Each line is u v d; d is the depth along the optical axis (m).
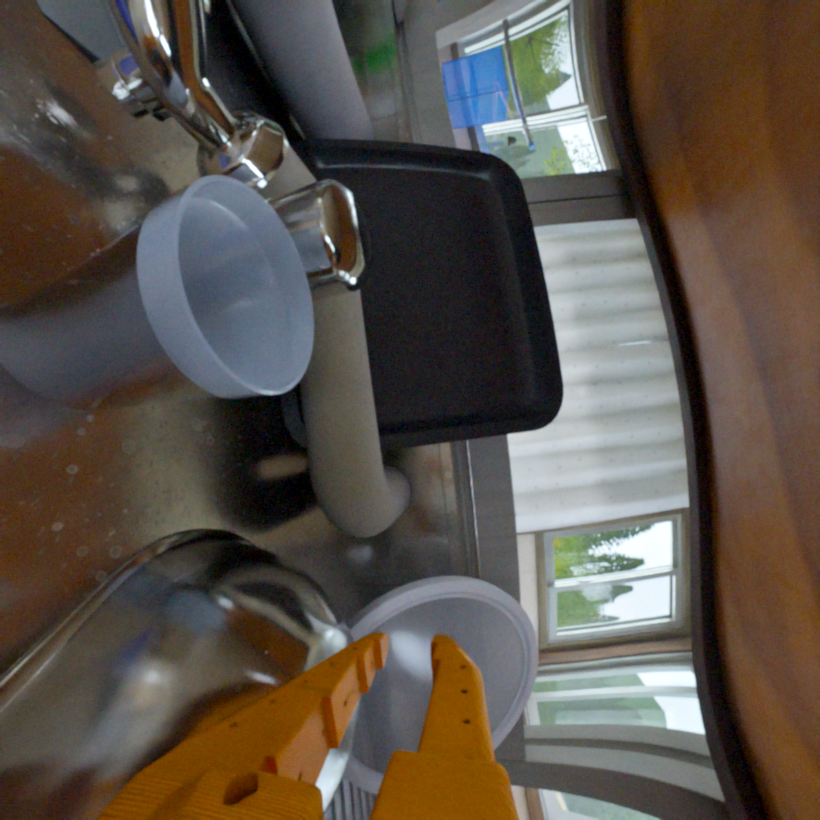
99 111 0.127
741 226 0.210
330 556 0.323
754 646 0.240
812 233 0.174
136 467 0.135
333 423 0.224
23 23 0.114
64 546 0.100
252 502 0.220
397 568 0.331
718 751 0.284
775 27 0.196
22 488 0.092
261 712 0.058
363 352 0.246
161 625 0.101
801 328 0.182
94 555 0.109
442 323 0.325
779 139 0.188
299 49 0.226
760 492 0.222
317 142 0.283
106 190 0.124
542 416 0.324
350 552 0.343
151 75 0.110
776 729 0.239
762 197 0.196
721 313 0.242
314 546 0.295
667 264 0.303
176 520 0.154
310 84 0.250
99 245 0.120
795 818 0.249
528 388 0.344
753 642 0.240
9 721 0.083
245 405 0.225
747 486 0.235
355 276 0.136
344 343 0.232
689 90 0.242
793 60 0.187
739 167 0.208
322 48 0.232
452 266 0.330
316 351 0.228
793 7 0.191
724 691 0.278
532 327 0.340
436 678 0.072
